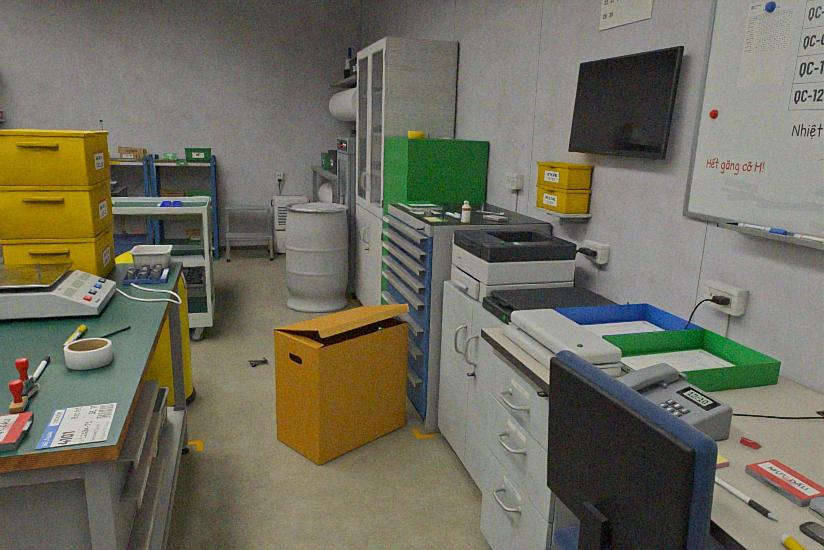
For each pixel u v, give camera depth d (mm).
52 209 1867
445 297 2507
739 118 1634
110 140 5924
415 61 3585
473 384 2239
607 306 1903
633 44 2070
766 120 1551
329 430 2431
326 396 2384
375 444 2610
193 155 5820
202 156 5848
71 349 1349
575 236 2472
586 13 2334
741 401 1380
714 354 1663
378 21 5592
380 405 2628
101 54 5729
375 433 2638
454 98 3705
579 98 2302
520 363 1579
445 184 3244
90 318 1654
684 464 878
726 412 1181
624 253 2163
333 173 5321
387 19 5271
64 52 5642
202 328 3743
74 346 1358
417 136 3279
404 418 2765
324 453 2435
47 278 1665
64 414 1112
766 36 1541
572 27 2433
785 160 1502
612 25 2172
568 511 1545
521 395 1652
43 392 1201
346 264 4509
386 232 3058
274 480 2323
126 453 1136
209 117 6125
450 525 2092
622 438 1011
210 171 6251
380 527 2070
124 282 2001
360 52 4199
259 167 6377
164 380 2785
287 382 2496
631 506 1010
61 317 1654
